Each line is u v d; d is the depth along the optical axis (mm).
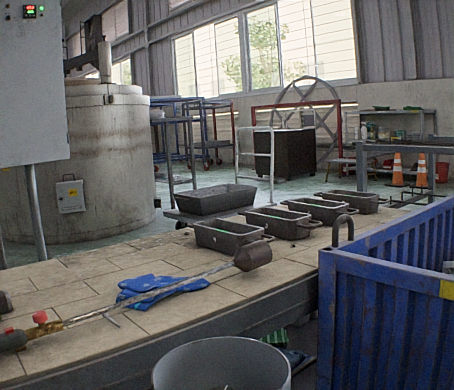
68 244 3375
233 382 635
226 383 636
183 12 9831
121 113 3519
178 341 729
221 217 3164
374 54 6040
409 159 5734
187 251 1176
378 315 827
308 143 6245
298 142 6102
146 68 11784
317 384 976
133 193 3694
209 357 625
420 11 5244
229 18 8492
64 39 17045
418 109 5124
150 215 3986
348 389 927
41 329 652
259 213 1384
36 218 2336
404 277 748
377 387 855
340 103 6034
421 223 1188
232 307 814
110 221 3522
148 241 1300
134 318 767
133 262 1103
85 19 15189
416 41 5408
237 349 621
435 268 1339
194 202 3192
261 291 864
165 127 4159
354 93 6306
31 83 2047
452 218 1366
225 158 9215
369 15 5951
